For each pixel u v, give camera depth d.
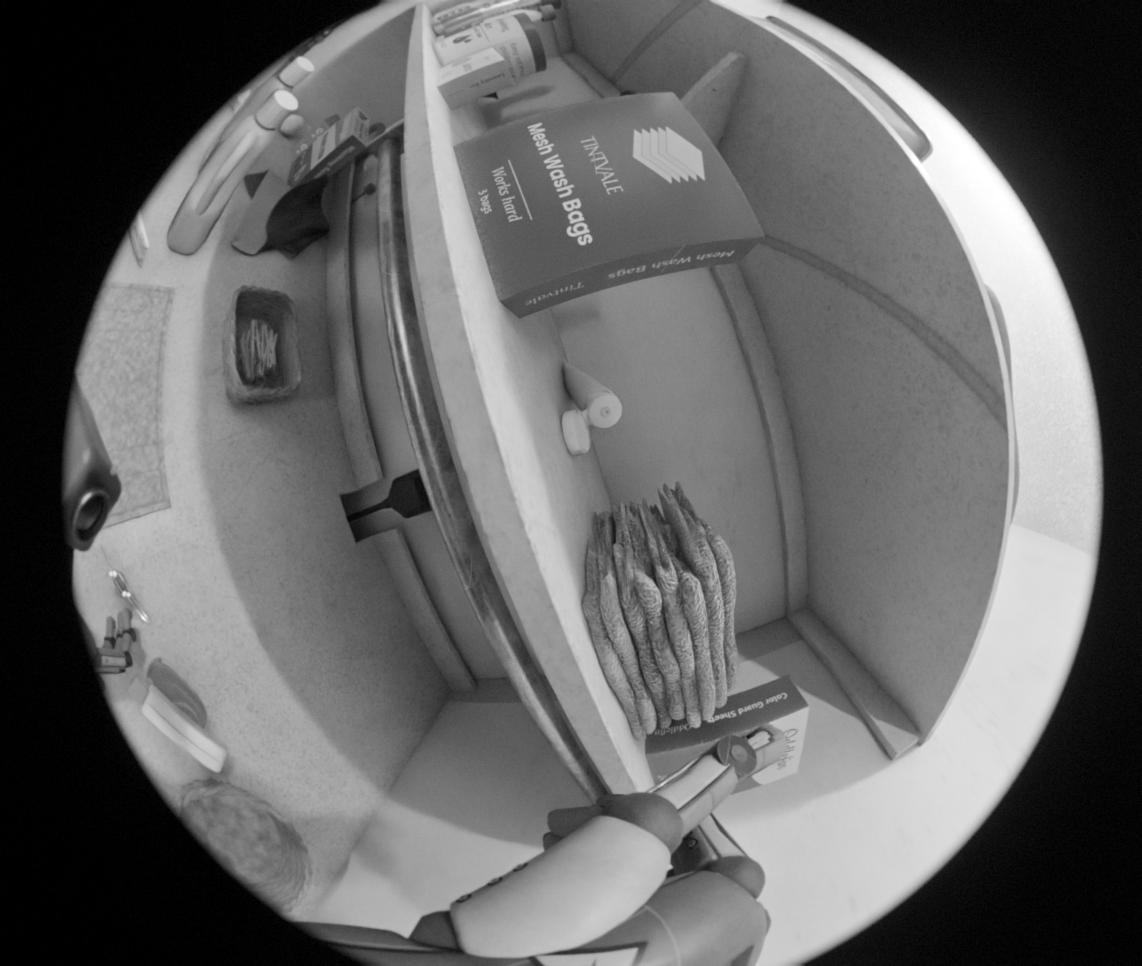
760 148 0.177
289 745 0.186
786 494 0.456
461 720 0.488
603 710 0.130
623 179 0.122
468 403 0.106
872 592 0.278
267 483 0.311
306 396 0.410
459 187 0.118
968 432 0.108
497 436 0.108
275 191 0.209
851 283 0.190
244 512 0.260
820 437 0.358
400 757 0.359
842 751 0.197
